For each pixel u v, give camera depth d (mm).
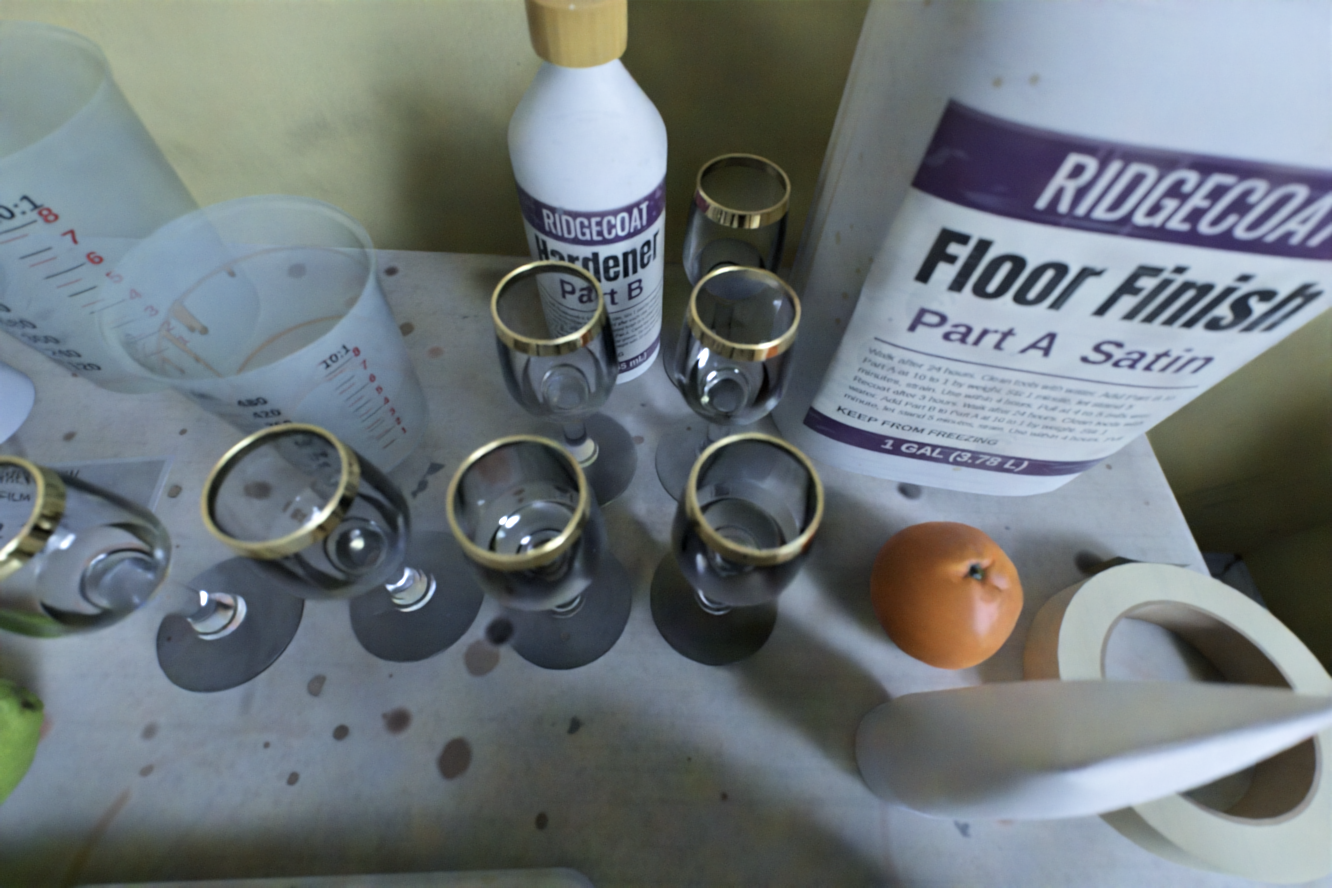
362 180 353
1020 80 128
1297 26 111
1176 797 201
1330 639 755
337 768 217
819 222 216
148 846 204
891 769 188
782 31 277
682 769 221
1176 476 663
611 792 216
